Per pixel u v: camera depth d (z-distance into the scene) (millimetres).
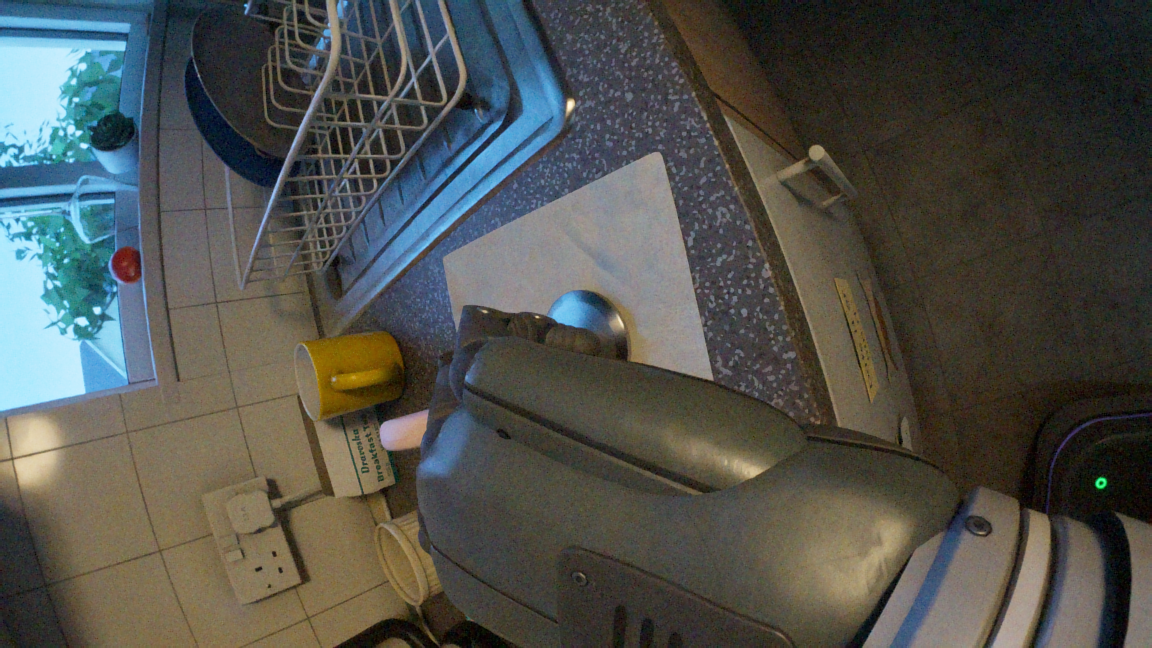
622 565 65
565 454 75
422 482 92
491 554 82
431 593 407
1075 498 467
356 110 464
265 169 466
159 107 516
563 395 76
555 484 75
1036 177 597
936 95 700
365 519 600
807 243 330
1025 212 627
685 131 217
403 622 440
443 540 93
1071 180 547
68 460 351
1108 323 534
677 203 228
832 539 51
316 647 489
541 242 296
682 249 230
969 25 609
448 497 86
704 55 443
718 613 54
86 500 354
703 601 56
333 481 454
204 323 515
